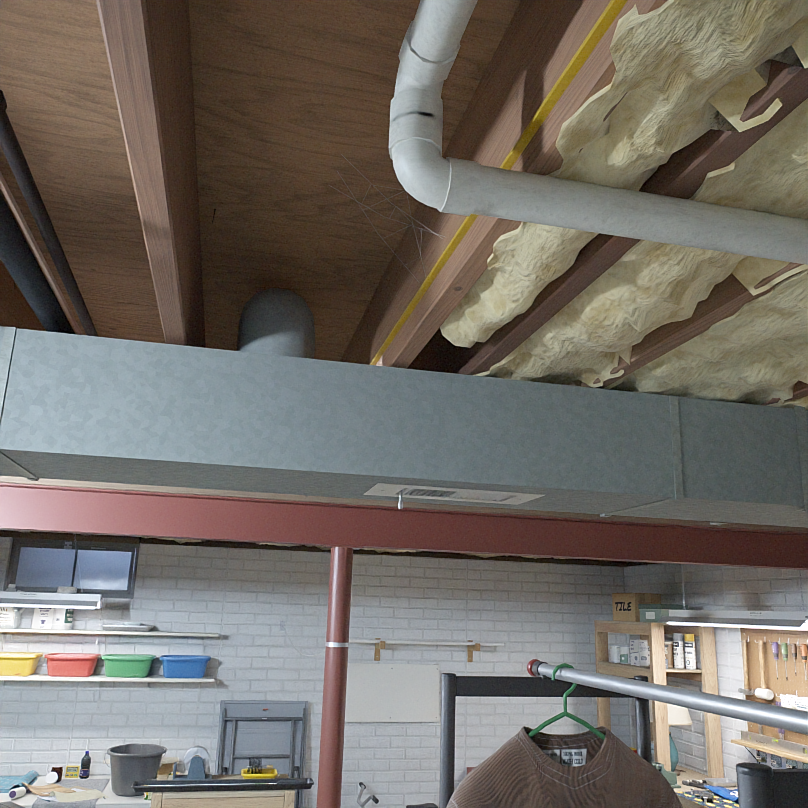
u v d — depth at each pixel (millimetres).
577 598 6168
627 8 610
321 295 1727
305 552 5752
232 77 1022
